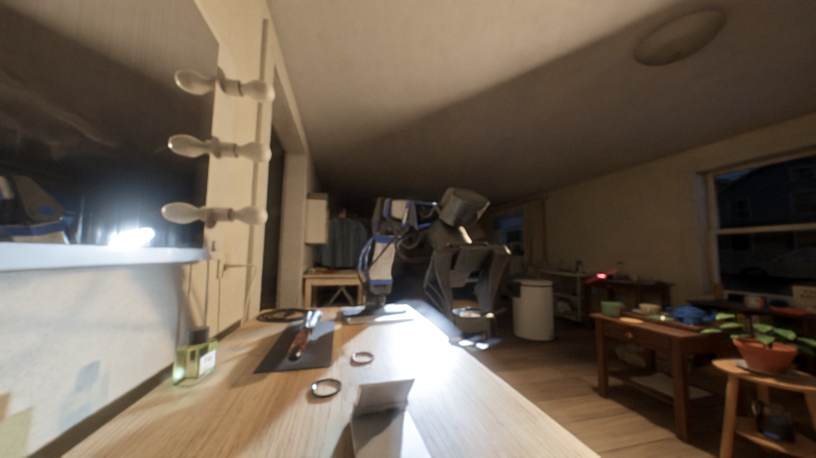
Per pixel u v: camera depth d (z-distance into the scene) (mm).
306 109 1726
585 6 991
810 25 1062
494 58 1260
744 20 1043
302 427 288
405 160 2644
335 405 331
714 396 1208
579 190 3356
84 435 332
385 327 685
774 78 1377
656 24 1064
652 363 1505
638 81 1413
